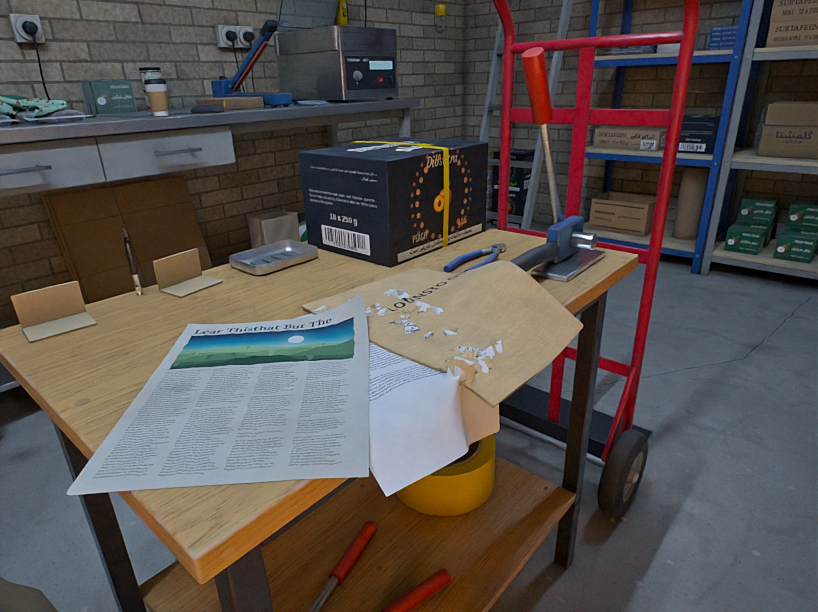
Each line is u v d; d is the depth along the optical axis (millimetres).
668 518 1186
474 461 947
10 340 610
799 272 2322
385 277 768
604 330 2061
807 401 1584
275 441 423
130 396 492
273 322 630
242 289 740
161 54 2140
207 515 353
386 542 899
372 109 2233
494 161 2717
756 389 1651
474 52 3506
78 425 452
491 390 495
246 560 395
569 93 3177
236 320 644
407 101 2379
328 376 511
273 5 2451
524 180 3358
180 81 2221
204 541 333
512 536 903
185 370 531
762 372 1743
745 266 2454
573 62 3105
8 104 1453
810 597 999
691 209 2659
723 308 2218
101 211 2067
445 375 506
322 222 880
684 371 1763
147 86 1613
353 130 2991
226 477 386
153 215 2206
